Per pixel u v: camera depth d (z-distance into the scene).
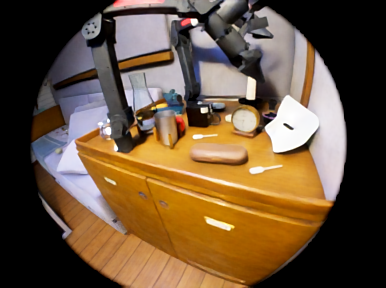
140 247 0.847
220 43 0.316
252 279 0.461
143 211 0.519
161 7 0.269
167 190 0.355
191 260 0.609
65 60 1.361
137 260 0.774
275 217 0.244
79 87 1.557
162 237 0.595
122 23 0.868
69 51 1.256
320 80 0.313
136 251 0.825
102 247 0.845
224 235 0.349
